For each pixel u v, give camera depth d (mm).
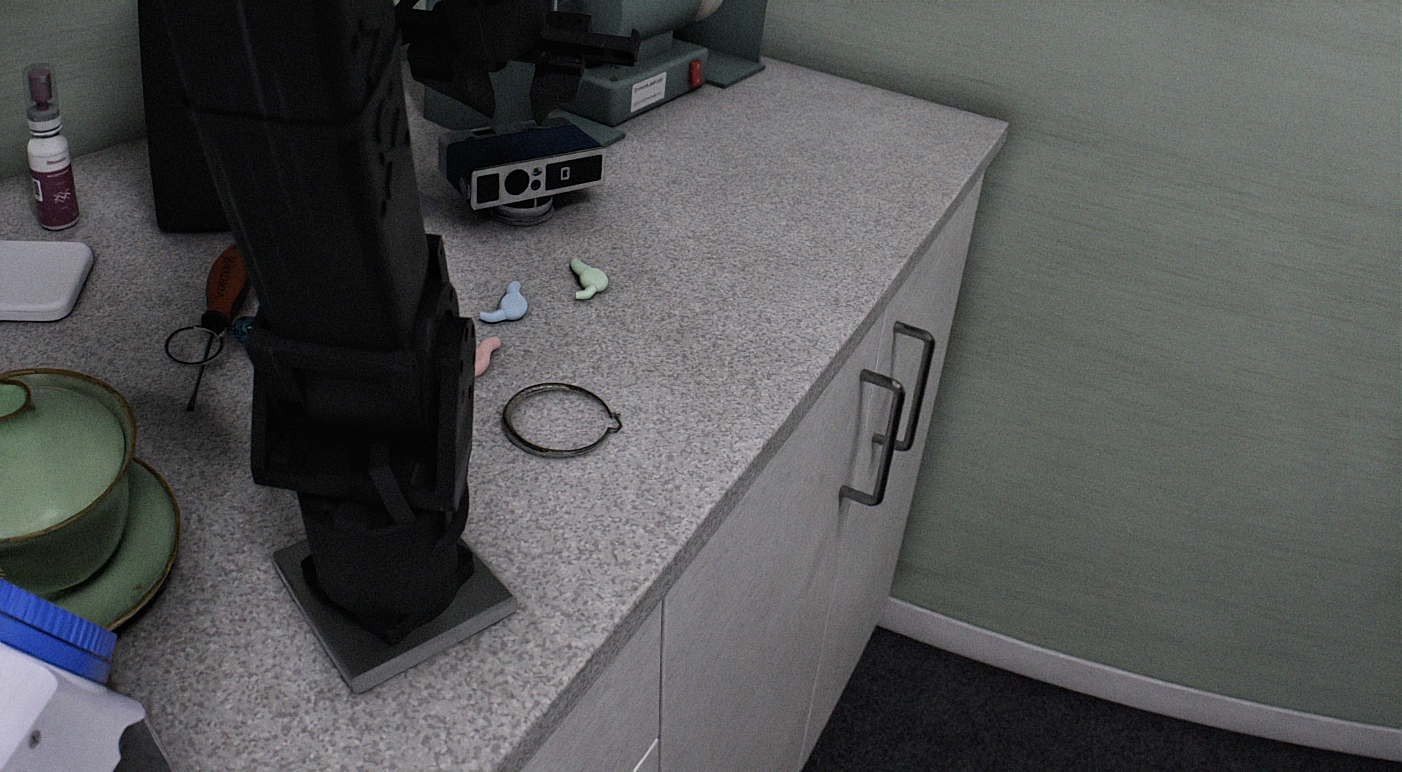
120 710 166
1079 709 1141
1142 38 1005
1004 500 1162
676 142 833
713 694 514
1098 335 1079
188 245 488
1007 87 1065
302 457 275
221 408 369
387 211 241
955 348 1145
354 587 266
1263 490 1040
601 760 362
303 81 196
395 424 277
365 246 232
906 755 1035
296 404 280
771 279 629
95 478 232
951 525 1197
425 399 276
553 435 428
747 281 620
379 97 222
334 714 240
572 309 543
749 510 506
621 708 376
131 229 482
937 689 1158
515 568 337
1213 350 1034
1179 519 1084
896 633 1258
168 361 385
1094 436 1103
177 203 484
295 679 248
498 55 492
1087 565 1139
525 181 618
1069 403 1107
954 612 1225
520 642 300
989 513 1173
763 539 546
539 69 525
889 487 967
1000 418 1142
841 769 998
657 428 452
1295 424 1014
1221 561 1074
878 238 719
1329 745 1057
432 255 300
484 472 389
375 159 227
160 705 211
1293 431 1016
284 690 241
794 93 1026
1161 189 1025
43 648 148
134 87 589
